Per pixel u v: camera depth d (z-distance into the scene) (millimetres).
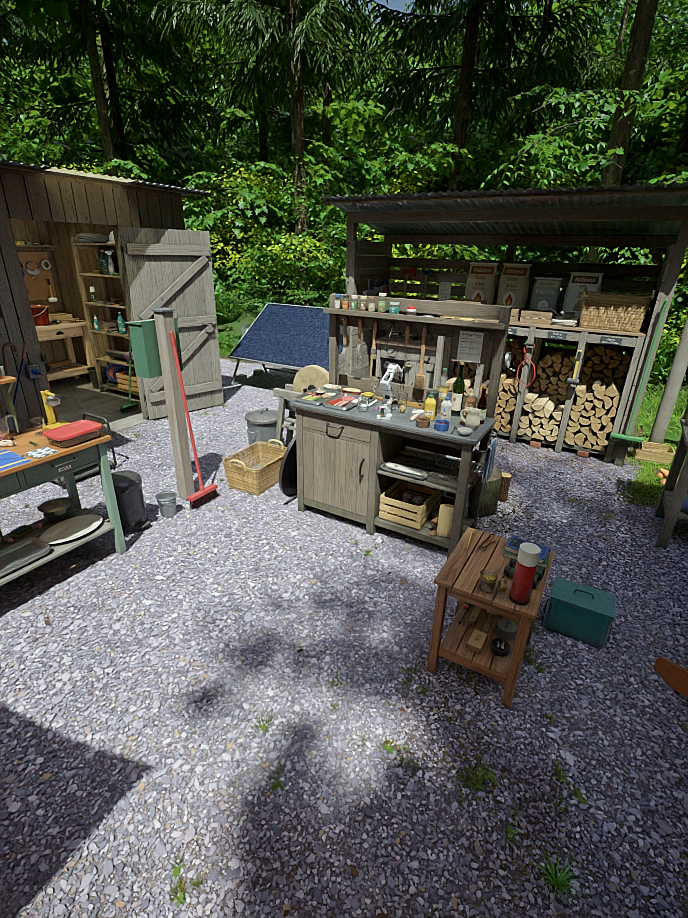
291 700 2069
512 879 1498
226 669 2221
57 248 6314
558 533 3379
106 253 5521
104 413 5549
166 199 4938
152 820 1631
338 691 2119
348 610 2590
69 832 1592
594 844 1593
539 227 4870
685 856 1555
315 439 3252
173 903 1417
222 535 3250
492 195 4011
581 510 3688
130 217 4642
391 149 27858
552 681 2191
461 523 2913
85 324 6398
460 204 4445
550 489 4006
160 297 4983
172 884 1469
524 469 4376
